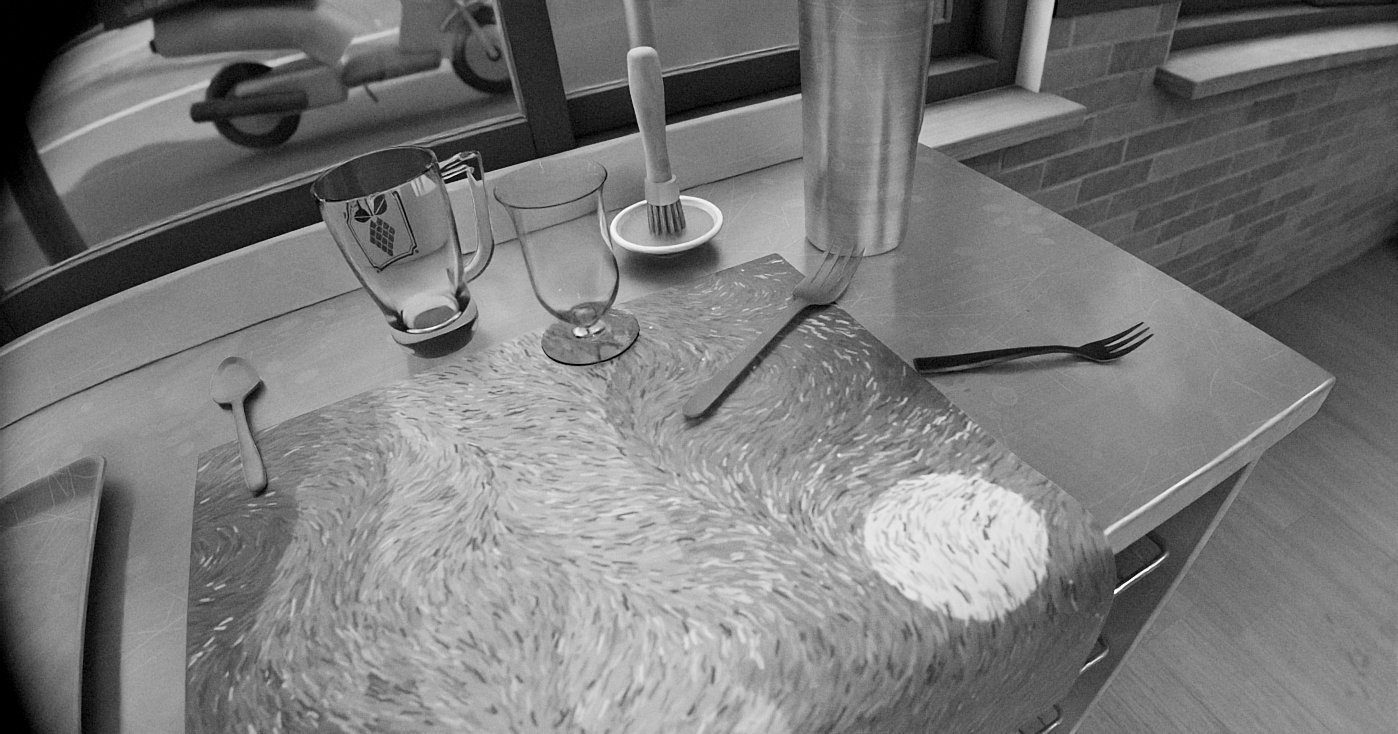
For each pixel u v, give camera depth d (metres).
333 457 0.408
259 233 0.637
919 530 0.348
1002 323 0.477
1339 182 1.672
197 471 0.404
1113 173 1.151
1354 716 1.046
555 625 0.321
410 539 0.361
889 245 0.545
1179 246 1.420
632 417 0.422
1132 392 0.420
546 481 0.387
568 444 0.407
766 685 0.290
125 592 0.339
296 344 0.500
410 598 0.334
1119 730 1.076
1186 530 0.554
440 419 0.429
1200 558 1.304
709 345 0.471
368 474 0.397
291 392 0.458
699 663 0.300
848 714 0.290
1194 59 1.080
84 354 0.462
